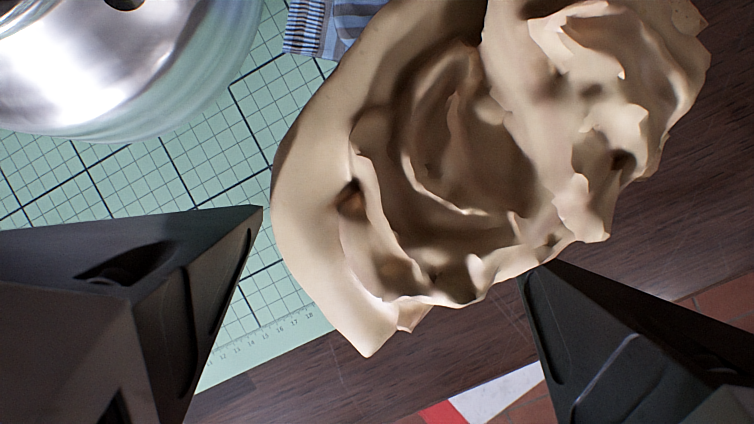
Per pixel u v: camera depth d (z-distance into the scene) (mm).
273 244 221
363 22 199
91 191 229
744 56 190
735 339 69
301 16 204
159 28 154
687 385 54
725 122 194
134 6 146
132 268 62
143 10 149
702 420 51
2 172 233
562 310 85
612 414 67
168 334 60
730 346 65
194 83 183
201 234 77
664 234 203
